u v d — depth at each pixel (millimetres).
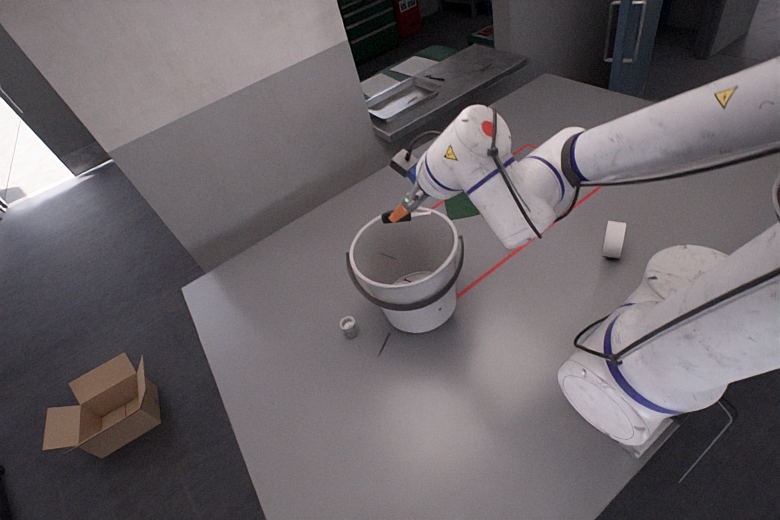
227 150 1591
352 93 1776
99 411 2222
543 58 2346
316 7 1518
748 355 416
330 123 1787
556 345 1022
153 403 2192
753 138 444
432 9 5924
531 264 1216
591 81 2715
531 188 663
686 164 1368
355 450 949
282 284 1382
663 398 545
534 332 1060
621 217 1267
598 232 1245
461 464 880
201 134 1508
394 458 918
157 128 1416
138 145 1409
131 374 2202
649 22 2467
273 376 1137
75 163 4543
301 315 1269
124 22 1229
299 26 1517
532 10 2122
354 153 1934
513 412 932
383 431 966
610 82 2208
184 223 1634
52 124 4267
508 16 2063
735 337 413
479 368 1024
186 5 1294
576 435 871
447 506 831
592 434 866
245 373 1164
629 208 1286
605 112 1679
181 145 1487
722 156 1358
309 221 1592
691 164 1363
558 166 683
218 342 1265
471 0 5324
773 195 369
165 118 1415
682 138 497
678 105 500
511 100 1907
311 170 1847
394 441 944
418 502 847
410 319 1072
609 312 1053
